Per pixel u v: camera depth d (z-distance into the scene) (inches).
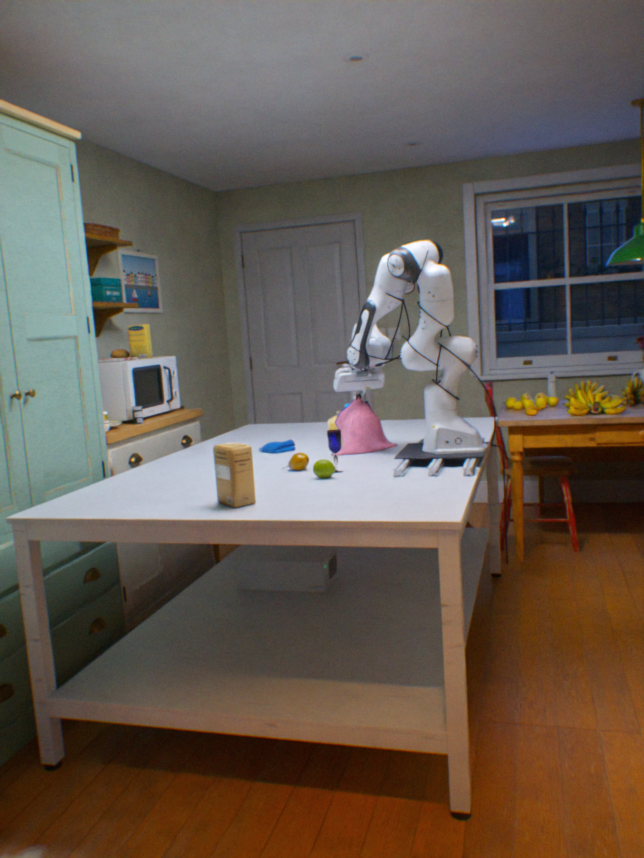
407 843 71.52
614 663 105.09
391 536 72.18
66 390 105.62
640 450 177.53
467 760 73.35
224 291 213.38
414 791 79.38
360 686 83.99
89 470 110.29
